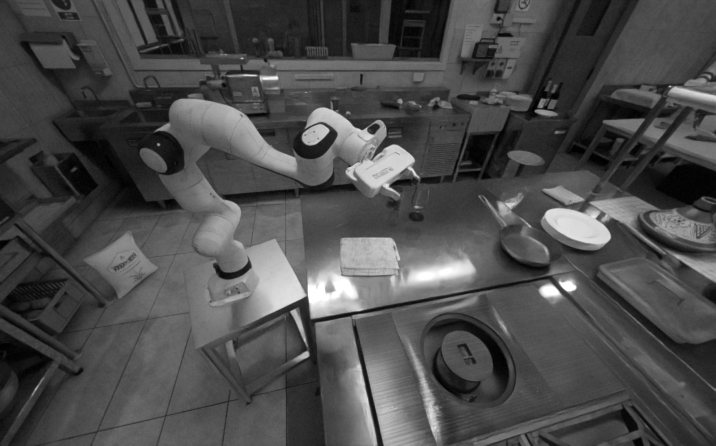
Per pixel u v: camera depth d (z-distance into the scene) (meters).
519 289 0.950
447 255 1.083
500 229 1.229
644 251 1.122
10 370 1.146
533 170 3.042
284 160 0.711
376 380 0.698
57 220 1.816
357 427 0.632
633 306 0.916
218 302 1.066
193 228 2.467
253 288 1.125
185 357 1.564
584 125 3.890
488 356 0.758
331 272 0.990
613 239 1.202
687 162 4.094
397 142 2.708
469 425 0.628
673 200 2.729
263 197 2.913
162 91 2.434
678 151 2.256
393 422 0.627
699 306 0.878
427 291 0.938
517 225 1.183
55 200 1.953
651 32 3.246
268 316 1.051
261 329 1.718
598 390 0.698
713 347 0.813
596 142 2.882
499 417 0.643
